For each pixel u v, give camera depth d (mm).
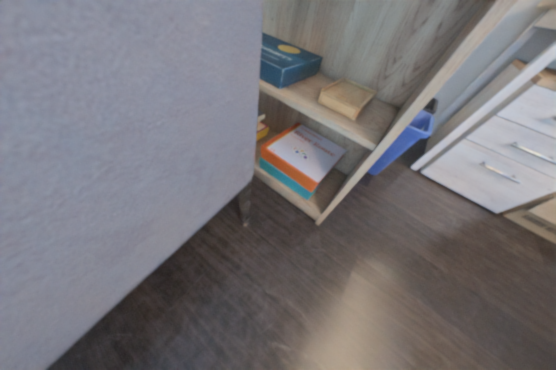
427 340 531
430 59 445
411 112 307
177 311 478
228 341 457
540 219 854
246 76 217
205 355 435
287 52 535
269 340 472
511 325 598
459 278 675
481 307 619
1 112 85
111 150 133
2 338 141
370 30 482
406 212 841
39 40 83
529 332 594
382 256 678
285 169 655
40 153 103
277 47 551
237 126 255
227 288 529
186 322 467
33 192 109
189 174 221
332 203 580
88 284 184
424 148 1249
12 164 96
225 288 529
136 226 195
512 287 688
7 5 73
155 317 463
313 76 593
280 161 646
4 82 81
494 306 629
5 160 94
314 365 456
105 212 155
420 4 405
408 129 708
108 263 191
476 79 1033
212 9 142
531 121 681
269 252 617
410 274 652
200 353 435
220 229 639
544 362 546
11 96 85
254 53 210
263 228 669
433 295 618
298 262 612
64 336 196
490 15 207
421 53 449
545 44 878
